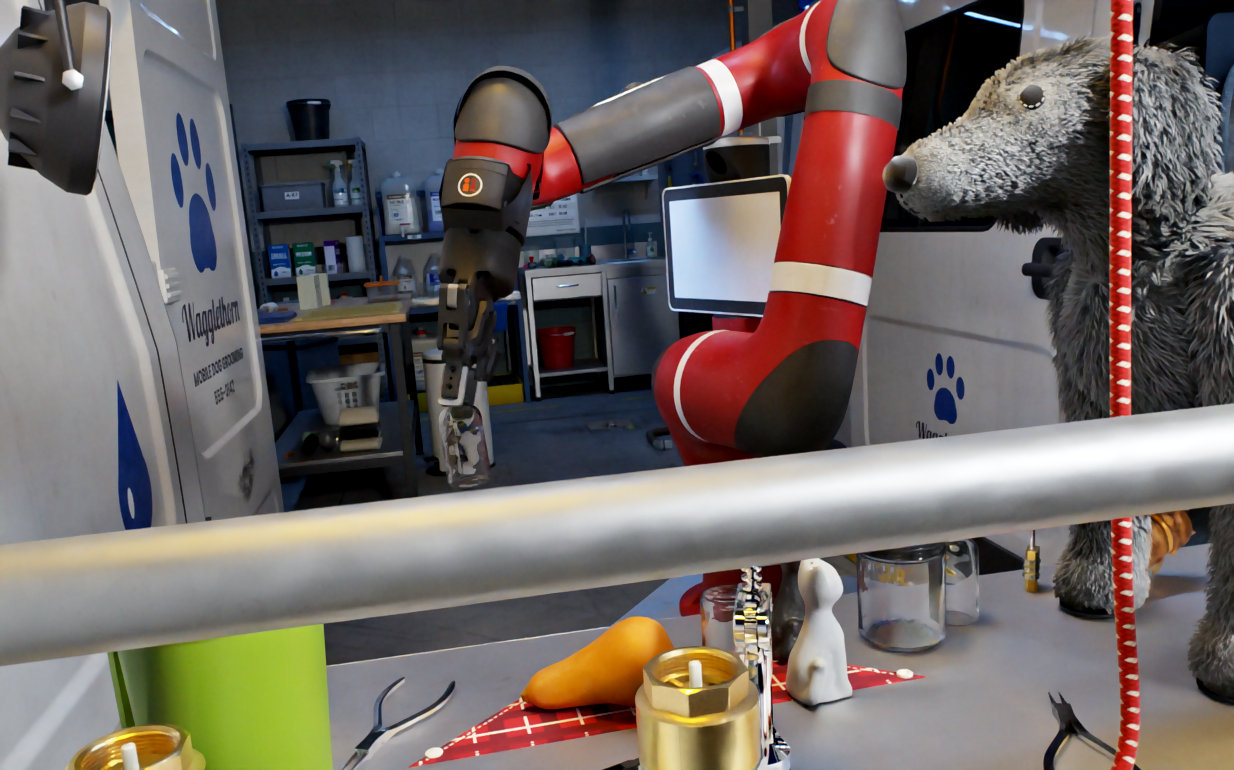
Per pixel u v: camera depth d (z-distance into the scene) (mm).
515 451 5290
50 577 329
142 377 1656
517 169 954
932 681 766
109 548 336
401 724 748
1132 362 709
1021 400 2508
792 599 809
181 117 2261
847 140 1024
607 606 3075
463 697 797
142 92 1944
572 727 736
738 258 1216
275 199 6427
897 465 379
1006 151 668
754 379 1051
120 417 1526
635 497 363
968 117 691
